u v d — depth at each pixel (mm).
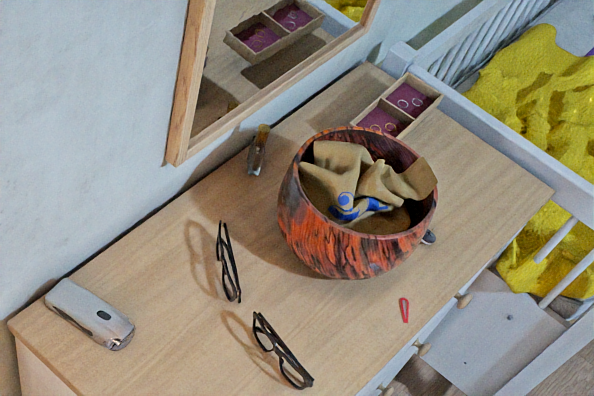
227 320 1150
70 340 1106
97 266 1171
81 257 1175
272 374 1116
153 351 1112
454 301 1588
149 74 963
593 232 1590
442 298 1213
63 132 912
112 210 1144
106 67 886
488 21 1714
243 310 1162
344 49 1378
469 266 1249
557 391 2178
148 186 1177
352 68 1473
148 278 1171
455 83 1867
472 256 1259
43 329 1110
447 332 1816
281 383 1110
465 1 1703
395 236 1067
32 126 860
